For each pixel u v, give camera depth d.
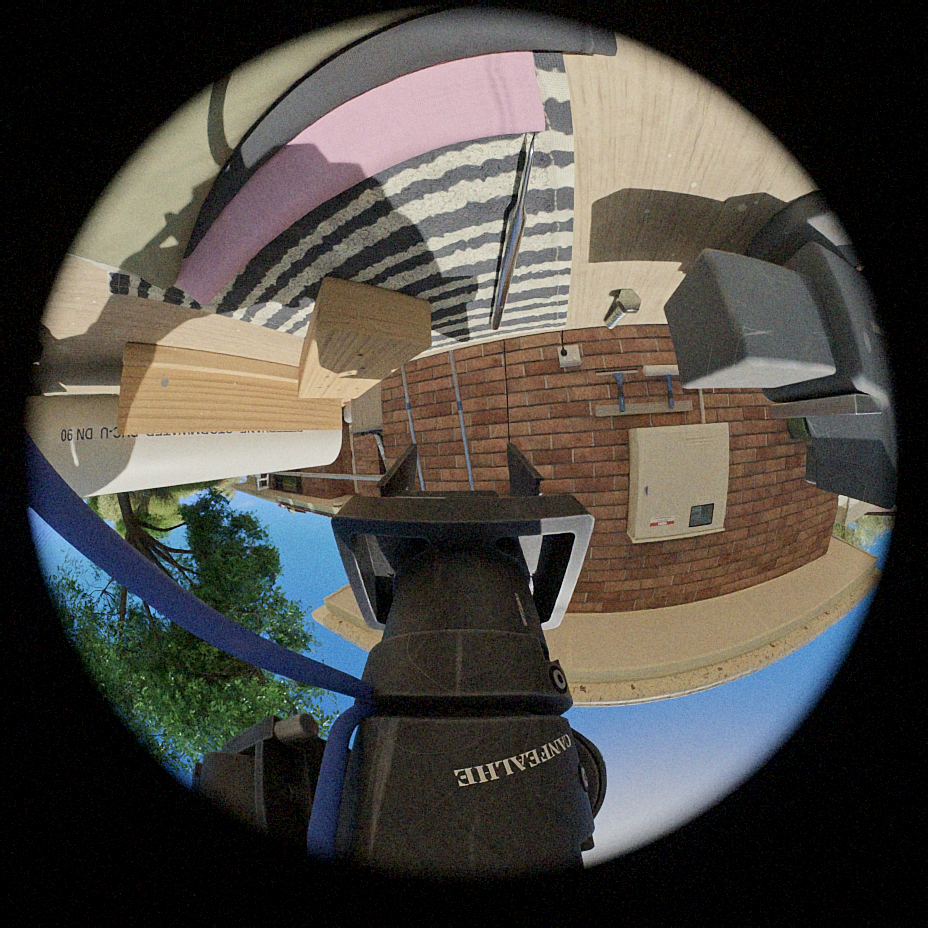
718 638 0.523
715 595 0.815
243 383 0.163
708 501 0.801
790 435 0.561
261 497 6.087
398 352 0.139
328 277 0.092
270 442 0.206
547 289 0.126
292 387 0.218
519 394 1.338
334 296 0.095
